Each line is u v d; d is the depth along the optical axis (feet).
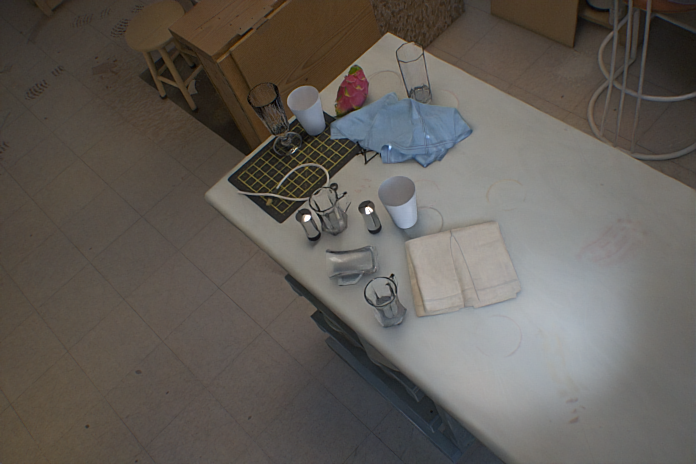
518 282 4.551
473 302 4.569
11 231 11.126
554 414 4.084
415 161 5.351
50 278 10.381
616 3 7.485
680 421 3.890
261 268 9.533
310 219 4.974
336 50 9.277
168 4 10.839
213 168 10.780
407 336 4.578
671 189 4.683
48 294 10.222
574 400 4.099
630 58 9.835
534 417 4.103
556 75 10.083
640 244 4.525
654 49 9.898
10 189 11.674
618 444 3.909
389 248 4.981
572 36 10.136
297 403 8.336
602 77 9.856
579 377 4.164
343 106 5.675
